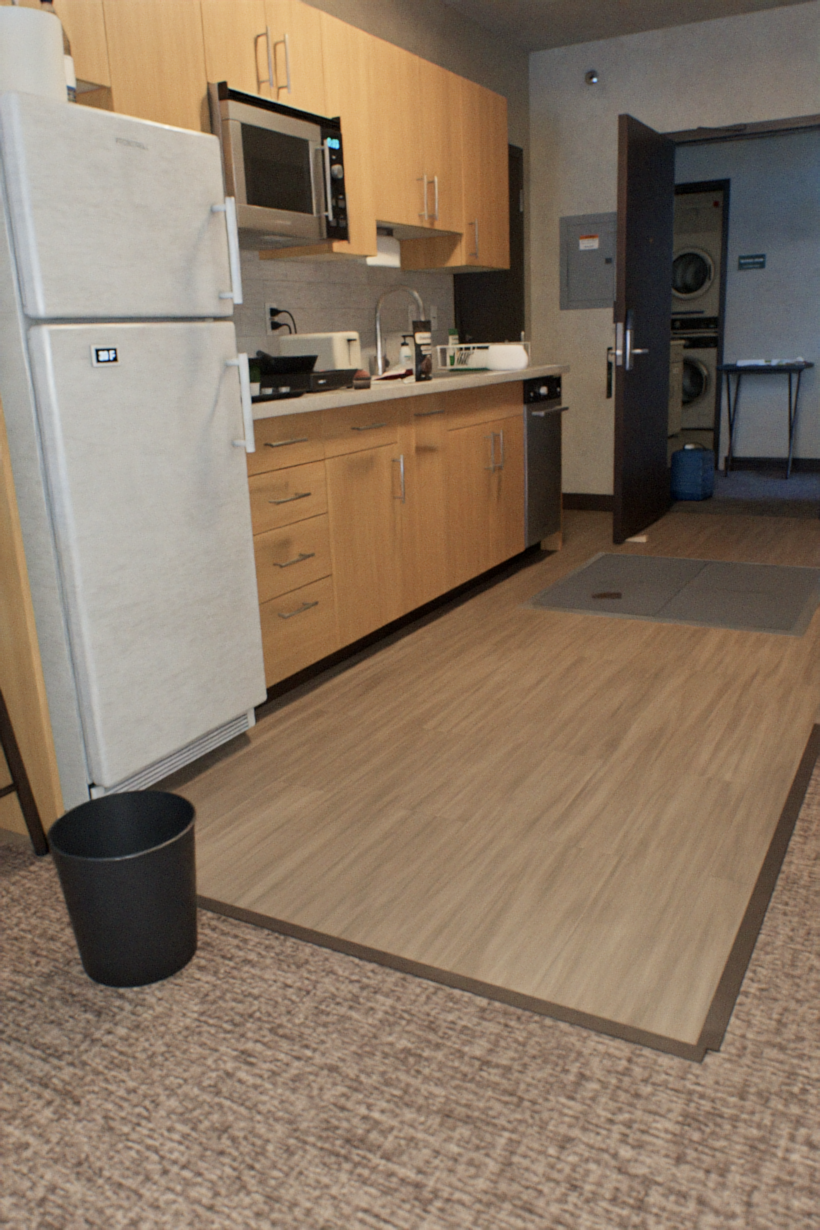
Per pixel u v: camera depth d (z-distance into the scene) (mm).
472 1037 1528
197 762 2588
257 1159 1313
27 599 2024
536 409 4413
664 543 4961
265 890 1967
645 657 3259
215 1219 1224
